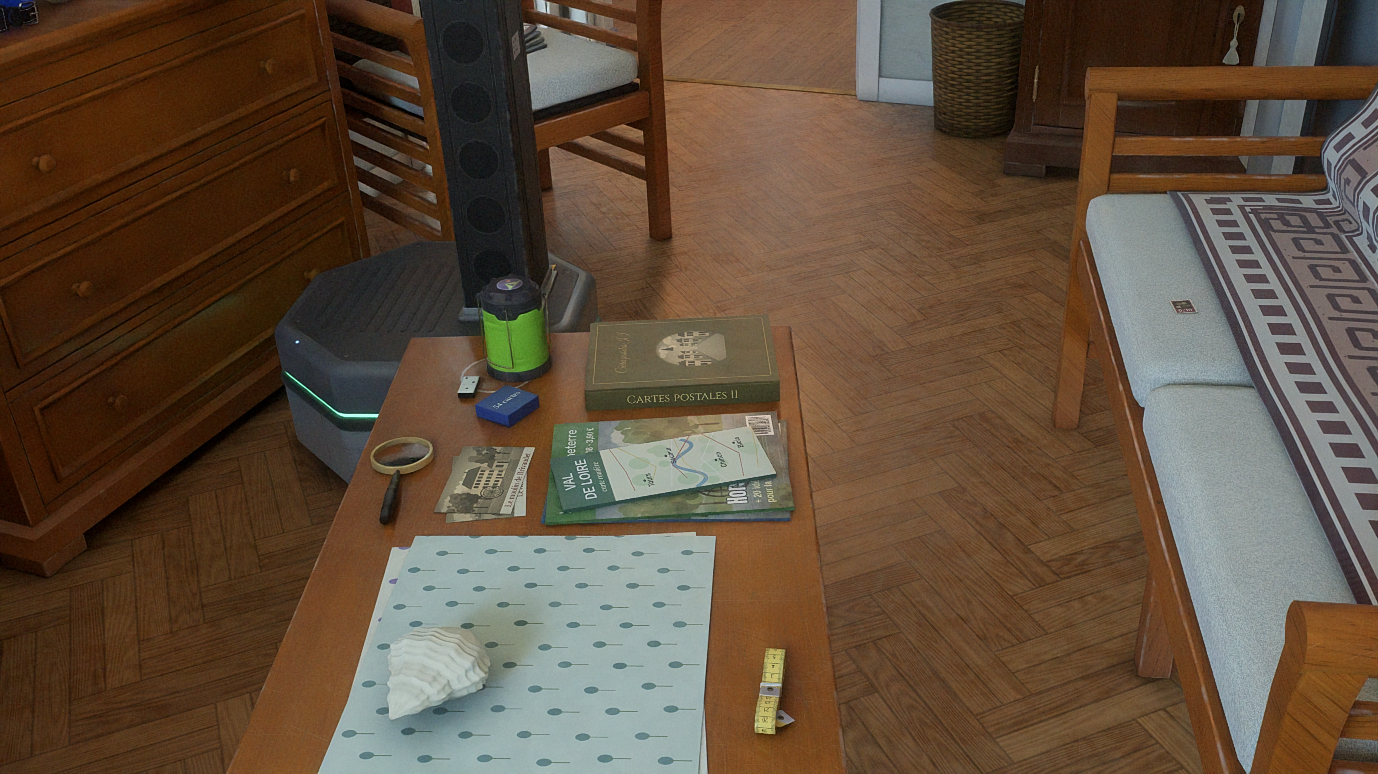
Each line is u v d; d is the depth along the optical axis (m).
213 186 2.147
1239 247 1.724
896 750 1.578
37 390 1.886
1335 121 2.261
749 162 3.364
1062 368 2.136
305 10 2.289
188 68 2.057
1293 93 1.882
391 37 2.836
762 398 1.676
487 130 1.924
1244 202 1.859
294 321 2.100
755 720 1.161
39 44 1.771
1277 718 0.921
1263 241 1.736
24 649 1.809
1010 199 3.074
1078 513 1.981
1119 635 1.740
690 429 1.613
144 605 1.882
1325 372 1.444
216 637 1.813
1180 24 2.919
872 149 3.410
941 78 3.417
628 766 1.140
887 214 3.026
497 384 1.748
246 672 1.748
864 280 2.724
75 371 1.944
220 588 1.908
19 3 1.862
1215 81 1.889
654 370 1.702
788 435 1.606
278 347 2.102
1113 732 1.590
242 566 1.952
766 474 1.510
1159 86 1.902
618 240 2.960
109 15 1.874
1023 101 3.126
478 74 1.883
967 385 2.329
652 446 1.573
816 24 4.521
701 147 3.479
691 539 1.424
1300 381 1.429
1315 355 1.477
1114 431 2.177
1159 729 1.591
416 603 1.348
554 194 3.224
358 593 1.371
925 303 2.619
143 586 1.920
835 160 3.351
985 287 2.671
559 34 2.858
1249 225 1.783
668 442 1.579
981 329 2.512
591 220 3.069
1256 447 1.326
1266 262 1.680
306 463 2.194
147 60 1.979
